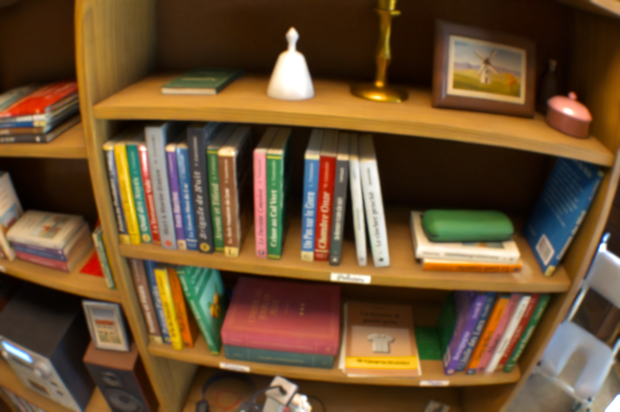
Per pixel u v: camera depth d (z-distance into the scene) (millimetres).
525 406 1797
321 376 764
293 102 551
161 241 657
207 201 610
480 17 630
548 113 553
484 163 766
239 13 679
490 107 562
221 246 658
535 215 701
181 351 792
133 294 729
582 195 556
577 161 587
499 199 800
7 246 755
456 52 542
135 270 705
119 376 864
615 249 1931
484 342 700
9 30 703
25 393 927
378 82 595
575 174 588
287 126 777
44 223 781
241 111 523
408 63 692
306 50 702
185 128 649
